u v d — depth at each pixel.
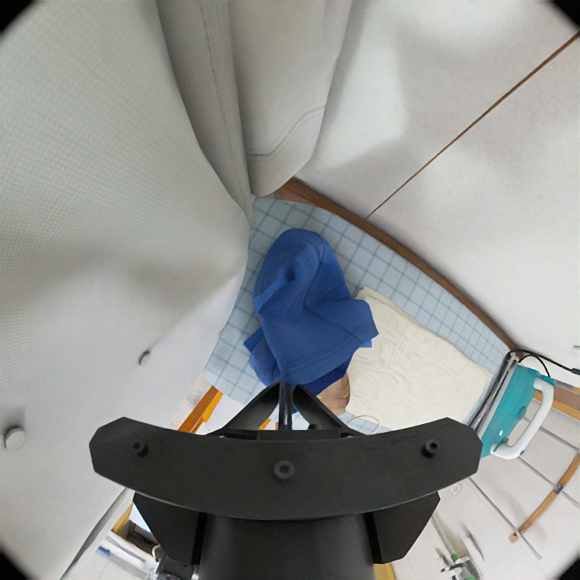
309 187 0.356
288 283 0.186
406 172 0.189
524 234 0.132
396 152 0.170
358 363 0.333
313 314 0.241
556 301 0.149
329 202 0.355
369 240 0.328
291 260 0.198
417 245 0.326
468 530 0.525
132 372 0.109
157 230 0.059
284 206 0.326
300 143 0.134
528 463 0.521
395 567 0.649
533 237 0.124
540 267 0.142
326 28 0.054
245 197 0.127
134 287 0.078
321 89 0.100
